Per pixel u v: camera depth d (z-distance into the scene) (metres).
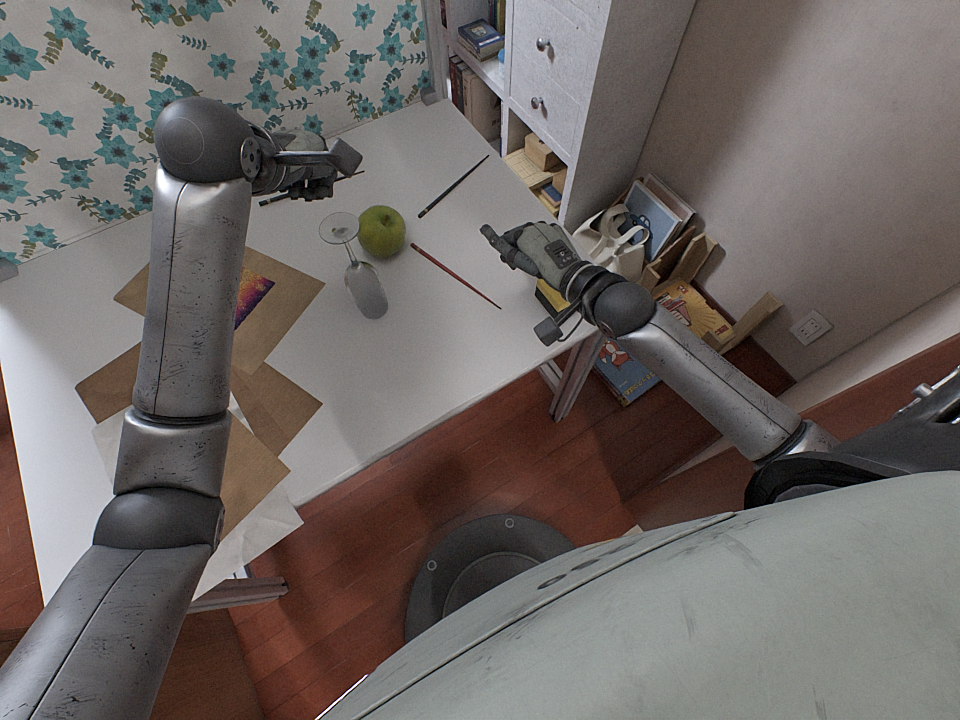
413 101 1.068
